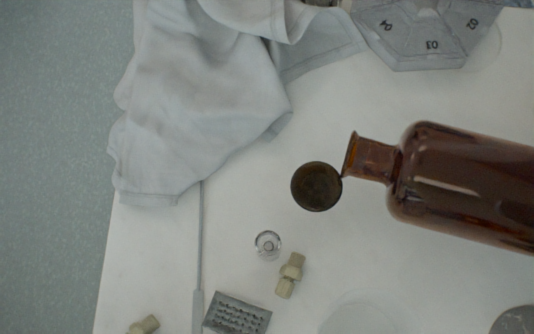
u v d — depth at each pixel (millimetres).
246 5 618
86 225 1527
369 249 601
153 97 618
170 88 617
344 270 597
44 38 1642
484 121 628
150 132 613
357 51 646
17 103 1602
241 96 617
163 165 605
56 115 1593
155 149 610
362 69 643
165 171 604
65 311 1481
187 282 597
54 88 1610
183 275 599
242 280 597
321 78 642
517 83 637
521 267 595
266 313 578
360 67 644
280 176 619
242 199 615
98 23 1649
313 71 644
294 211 611
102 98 1601
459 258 598
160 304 593
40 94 1606
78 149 1571
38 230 1526
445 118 630
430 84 638
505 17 654
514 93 635
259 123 605
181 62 640
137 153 611
